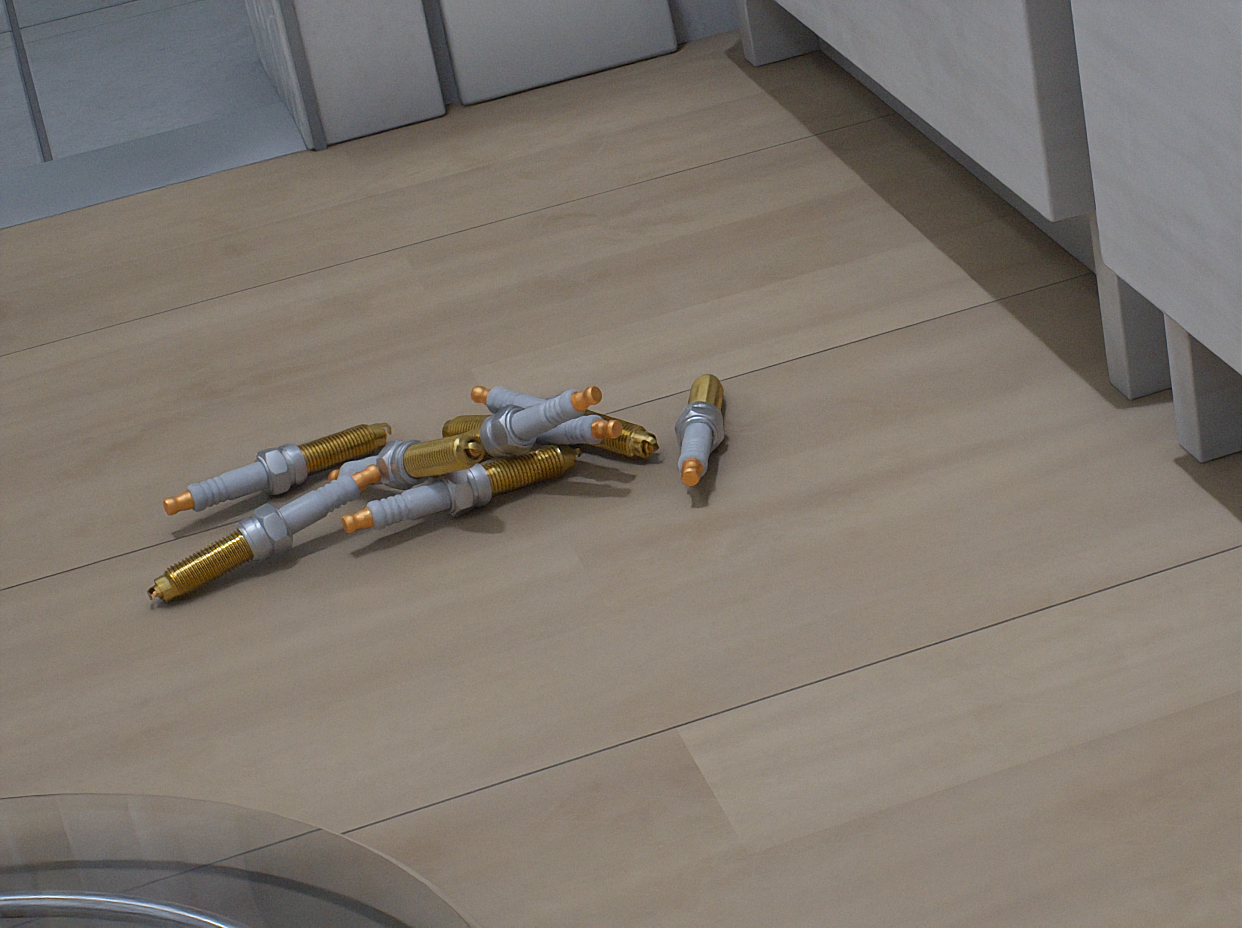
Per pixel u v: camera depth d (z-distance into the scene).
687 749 0.715
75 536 0.884
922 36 0.894
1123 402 0.852
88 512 0.899
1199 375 0.798
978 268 0.962
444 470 0.839
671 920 0.649
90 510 0.900
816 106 1.136
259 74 1.297
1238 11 0.655
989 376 0.884
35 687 0.799
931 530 0.799
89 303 1.066
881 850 0.661
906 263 0.976
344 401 0.946
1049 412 0.854
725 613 0.774
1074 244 0.953
